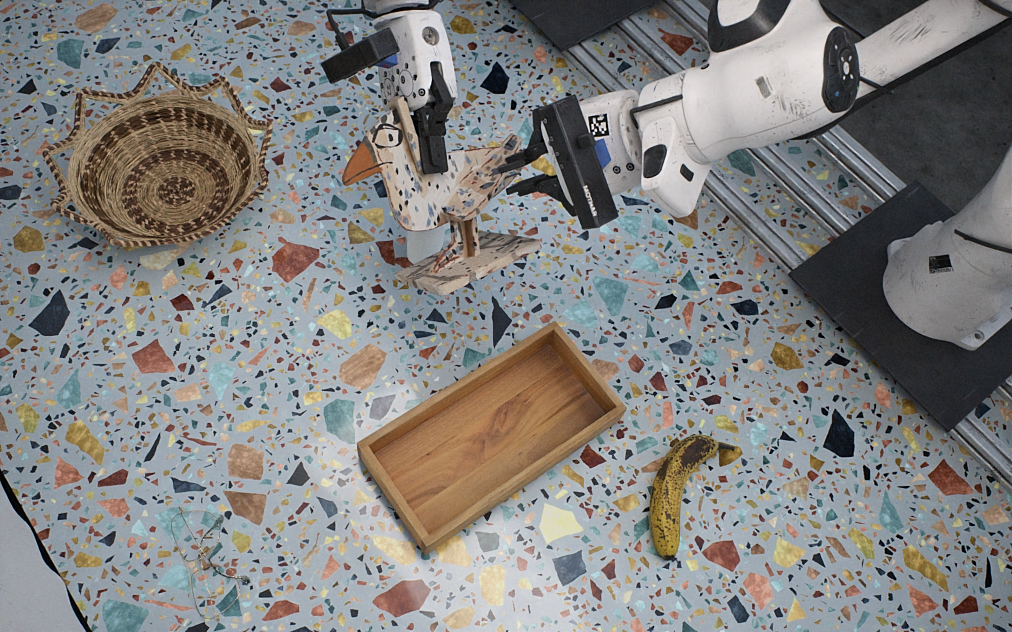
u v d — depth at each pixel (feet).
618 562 3.422
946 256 3.609
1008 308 3.961
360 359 3.720
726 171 4.371
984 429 3.723
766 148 4.355
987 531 3.619
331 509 3.416
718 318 3.974
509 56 4.595
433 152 3.144
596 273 4.026
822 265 4.015
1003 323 3.921
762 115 2.386
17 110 4.153
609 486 3.561
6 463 3.384
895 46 2.579
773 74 2.333
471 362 3.761
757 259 4.143
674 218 4.209
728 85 2.415
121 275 3.801
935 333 3.860
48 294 3.728
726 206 4.219
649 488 3.572
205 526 3.342
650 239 4.140
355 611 3.249
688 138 2.534
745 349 3.912
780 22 2.414
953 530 3.608
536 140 2.965
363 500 3.443
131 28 4.450
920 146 8.574
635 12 4.681
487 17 4.711
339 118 4.305
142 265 3.833
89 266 3.807
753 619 3.368
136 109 3.992
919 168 8.442
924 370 3.807
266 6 4.603
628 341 3.877
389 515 3.425
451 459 3.516
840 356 3.940
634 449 3.645
